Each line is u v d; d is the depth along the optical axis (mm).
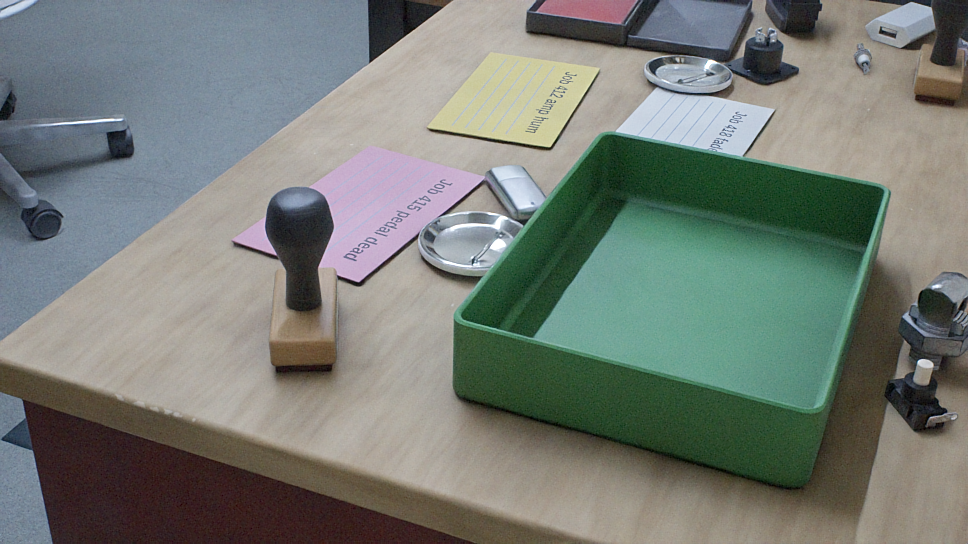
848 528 466
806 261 622
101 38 3397
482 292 530
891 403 531
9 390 549
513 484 482
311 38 3437
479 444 502
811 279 608
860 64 844
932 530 466
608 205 666
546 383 501
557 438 506
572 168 622
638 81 819
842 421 520
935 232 659
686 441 488
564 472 489
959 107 797
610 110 779
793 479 477
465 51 856
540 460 494
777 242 637
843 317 579
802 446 469
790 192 636
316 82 3182
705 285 600
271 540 538
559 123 755
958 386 543
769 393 529
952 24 790
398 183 684
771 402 465
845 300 592
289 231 519
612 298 589
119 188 2676
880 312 592
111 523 577
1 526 1801
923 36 903
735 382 535
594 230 643
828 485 486
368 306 585
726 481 487
